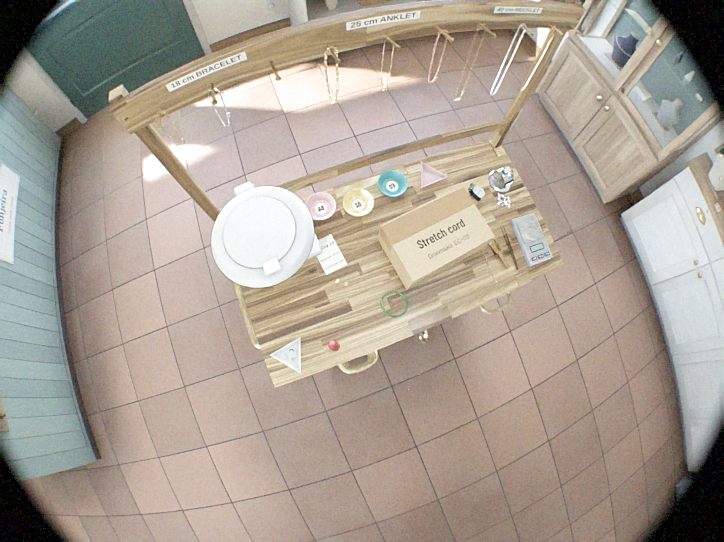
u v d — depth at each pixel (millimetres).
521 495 1459
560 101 1818
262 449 1544
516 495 1461
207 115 2024
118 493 1426
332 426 1580
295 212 499
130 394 1591
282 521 1441
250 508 1456
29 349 1236
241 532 1414
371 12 364
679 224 1305
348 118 1997
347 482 1505
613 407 1559
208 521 1422
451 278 833
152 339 1672
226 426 1569
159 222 1838
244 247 483
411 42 2190
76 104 1874
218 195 1874
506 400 1599
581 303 1718
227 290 1741
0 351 999
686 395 1399
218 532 1406
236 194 510
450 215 773
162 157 484
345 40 398
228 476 1500
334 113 2007
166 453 1517
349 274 836
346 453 1544
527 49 2224
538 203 1866
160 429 1550
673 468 1400
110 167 1948
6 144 1257
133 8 1458
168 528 1391
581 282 1749
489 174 900
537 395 1600
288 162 1921
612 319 1692
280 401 1607
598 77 1403
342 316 811
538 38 2067
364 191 869
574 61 1519
